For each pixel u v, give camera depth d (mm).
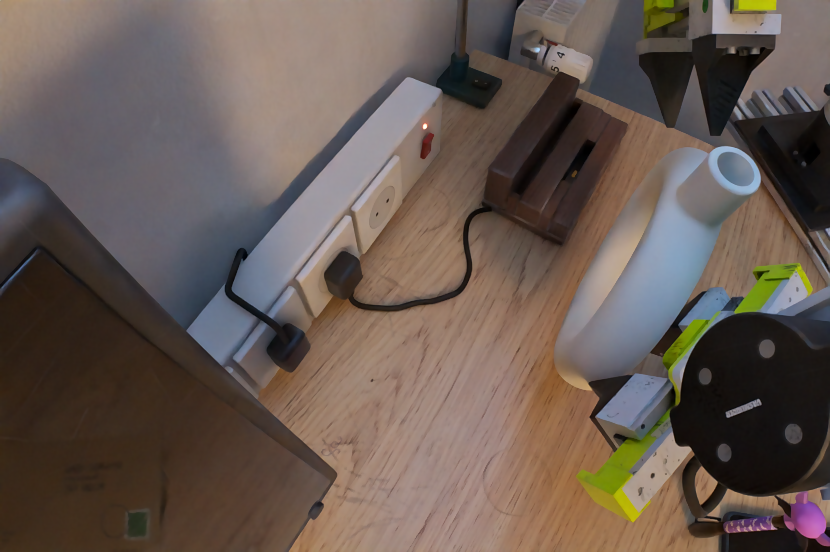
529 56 823
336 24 476
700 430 174
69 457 95
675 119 386
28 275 71
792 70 1232
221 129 408
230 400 154
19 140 258
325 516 451
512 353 528
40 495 91
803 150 591
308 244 471
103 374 96
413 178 621
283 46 426
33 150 268
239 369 447
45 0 234
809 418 134
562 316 548
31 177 70
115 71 294
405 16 585
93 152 308
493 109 705
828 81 1195
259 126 450
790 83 1262
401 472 471
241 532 215
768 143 621
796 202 577
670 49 371
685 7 308
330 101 534
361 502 457
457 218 614
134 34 293
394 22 570
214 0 336
